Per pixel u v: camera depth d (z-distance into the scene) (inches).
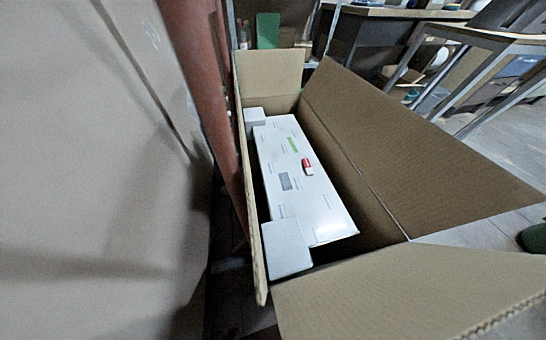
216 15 11.04
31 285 5.39
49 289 5.82
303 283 7.38
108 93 9.65
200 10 2.55
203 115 3.86
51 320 5.77
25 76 5.94
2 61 5.40
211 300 23.13
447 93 58.14
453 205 8.22
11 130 5.40
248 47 41.24
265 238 10.68
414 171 9.90
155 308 11.25
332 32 37.79
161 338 11.46
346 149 14.58
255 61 19.04
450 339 3.18
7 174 5.18
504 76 52.00
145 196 11.76
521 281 4.20
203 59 2.96
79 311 6.67
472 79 23.72
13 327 4.89
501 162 46.31
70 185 6.95
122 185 9.78
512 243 30.60
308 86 21.70
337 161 16.08
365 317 4.34
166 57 18.72
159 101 15.70
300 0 41.92
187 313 15.67
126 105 11.04
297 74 21.34
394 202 10.55
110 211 8.73
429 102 59.41
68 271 6.47
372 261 7.88
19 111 5.66
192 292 17.37
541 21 20.72
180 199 17.45
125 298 8.94
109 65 10.01
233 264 20.37
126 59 11.67
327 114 17.53
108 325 7.79
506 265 5.01
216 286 24.56
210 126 4.14
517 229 32.56
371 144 12.61
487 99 60.54
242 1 39.29
